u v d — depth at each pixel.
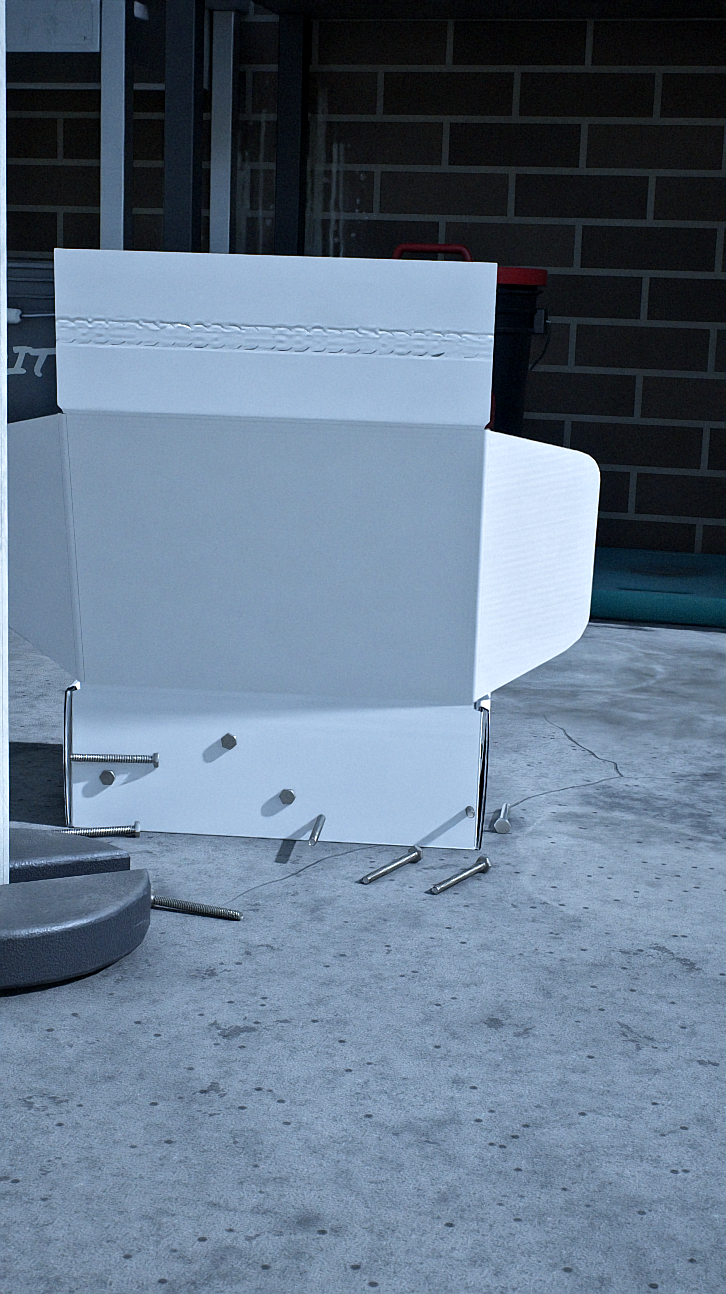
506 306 2.408
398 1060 0.976
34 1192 0.822
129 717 1.351
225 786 1.355
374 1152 0.871
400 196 2.829
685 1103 0.936
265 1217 0.807
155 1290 0.745
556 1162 0.867
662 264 2.750
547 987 1.087
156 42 2.589
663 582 2.419
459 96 2.779
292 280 1.208
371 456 1.243
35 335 2.608
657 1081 0.961
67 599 1.320
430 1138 0.888
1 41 1.032
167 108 2.314
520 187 2.781
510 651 1.323
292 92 2.768
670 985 1.097
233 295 1.214
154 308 1.221
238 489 1.263
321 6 2.676
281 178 2.797
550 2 2.568
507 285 2.401
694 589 2.369
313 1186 0.836
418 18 2.760
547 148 2.760
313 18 2.797
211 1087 0.936
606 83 2.722
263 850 1.333
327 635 1.311
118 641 1.328
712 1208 0.829
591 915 1.216
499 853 1.345
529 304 2.453
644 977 1.108
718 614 2.302
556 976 1.105
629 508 2.830
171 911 1.196
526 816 1.443
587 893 1.261
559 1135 0.896
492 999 1.066
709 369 2.761
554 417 2.833
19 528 1.323
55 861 1.167
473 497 1.251
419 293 1.203
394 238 2.843
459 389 1.219
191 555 1.290
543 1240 0.795
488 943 1.157
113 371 1.235
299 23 2.747
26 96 2.951
